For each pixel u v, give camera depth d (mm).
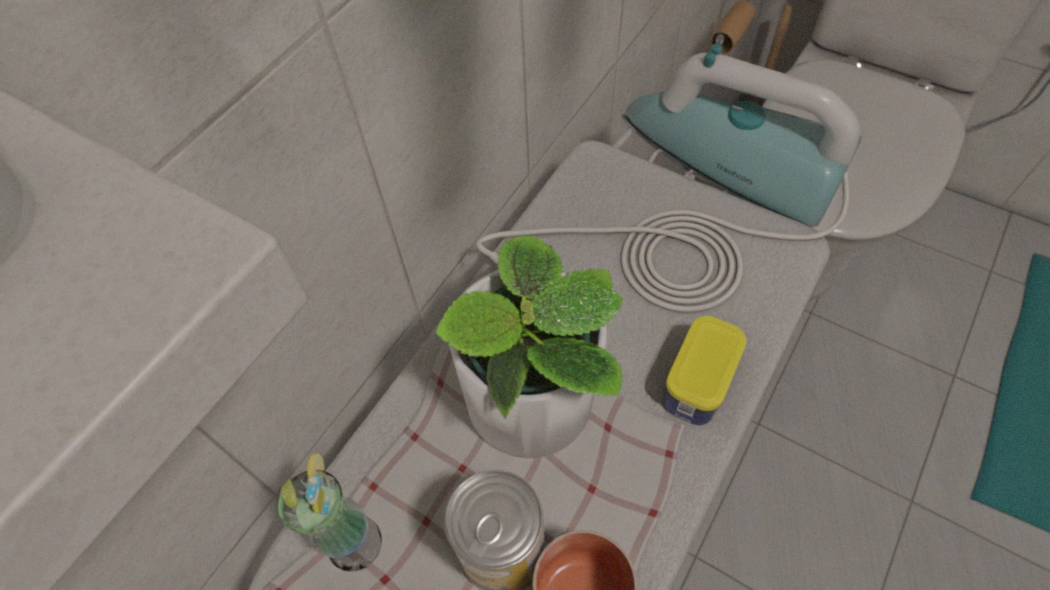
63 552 215
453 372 729
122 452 218
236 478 654
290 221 560
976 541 1445
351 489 671
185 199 246
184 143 439
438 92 664
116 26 371
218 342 233
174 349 218
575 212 833
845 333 1701
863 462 1537
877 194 1333
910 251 1815
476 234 882
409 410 711
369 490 669
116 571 565
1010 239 1822
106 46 371
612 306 588
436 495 664
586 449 682
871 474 1523
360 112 576
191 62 419
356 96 563
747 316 752
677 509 650
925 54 1491
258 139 492
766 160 804
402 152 655
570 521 647
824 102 743
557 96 913
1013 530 1454
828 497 1501
